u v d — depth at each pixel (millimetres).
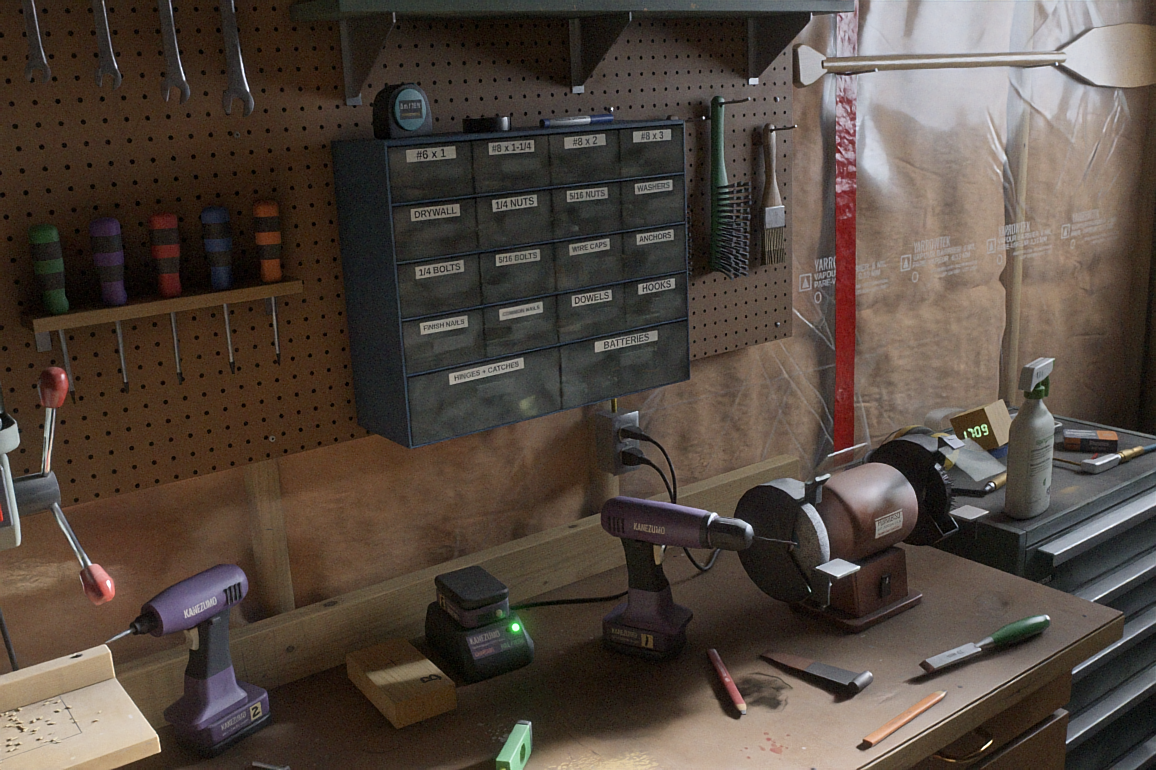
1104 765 2296
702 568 1894
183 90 1357
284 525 1638
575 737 1446
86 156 1348
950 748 1582
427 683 1521
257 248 1454
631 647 1642
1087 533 2027
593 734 1451
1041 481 1988
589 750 1416
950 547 2053
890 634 1671
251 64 1447
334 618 1643
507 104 1684
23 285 1332
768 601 1797
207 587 1417
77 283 1368
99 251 1322
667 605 1633
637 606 1636
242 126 1454
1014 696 1541
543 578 1864
